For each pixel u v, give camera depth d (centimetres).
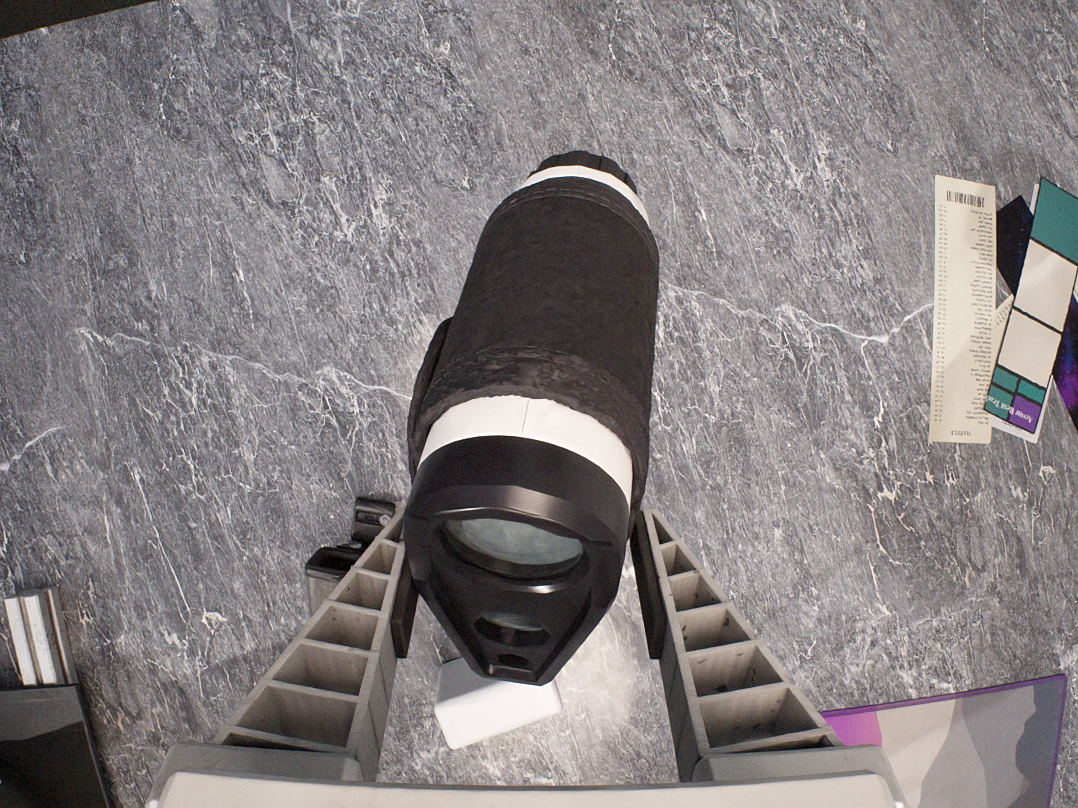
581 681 51.7
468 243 50.9
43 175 47.8
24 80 47.5
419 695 50.6
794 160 53.2
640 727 52.1
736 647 10.8
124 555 48.5
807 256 53.3
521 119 51.2
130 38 48.4
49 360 47.9
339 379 50.0
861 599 53.8
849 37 53.7
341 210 50.0
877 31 53.9
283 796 6.0
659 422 52.2
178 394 48.9
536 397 10.6
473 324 11.8
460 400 10.9
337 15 49.9
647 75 52.1
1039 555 55.4
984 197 54.8
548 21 51.4
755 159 52.9
